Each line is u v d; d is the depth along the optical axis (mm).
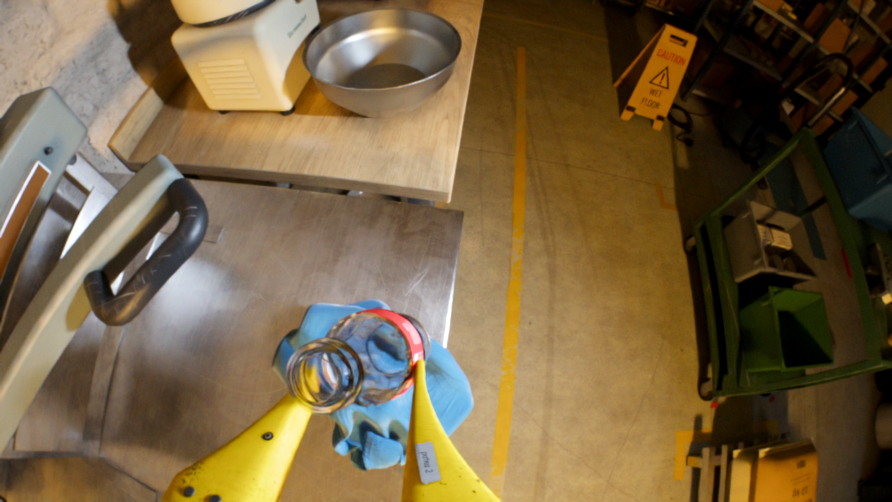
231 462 91
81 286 109
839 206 586
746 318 995
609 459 1028
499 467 1006
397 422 259
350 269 345
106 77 348
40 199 151
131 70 402
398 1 663
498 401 1103
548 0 2373
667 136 1754
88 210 220
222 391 277
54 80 244
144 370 271
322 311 302
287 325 314
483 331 1205
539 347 1194
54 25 208
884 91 1055
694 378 1168
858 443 983
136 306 114
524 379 1141
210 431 259
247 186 378
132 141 433
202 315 307
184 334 295
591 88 1860
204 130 465
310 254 348
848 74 878
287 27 386
